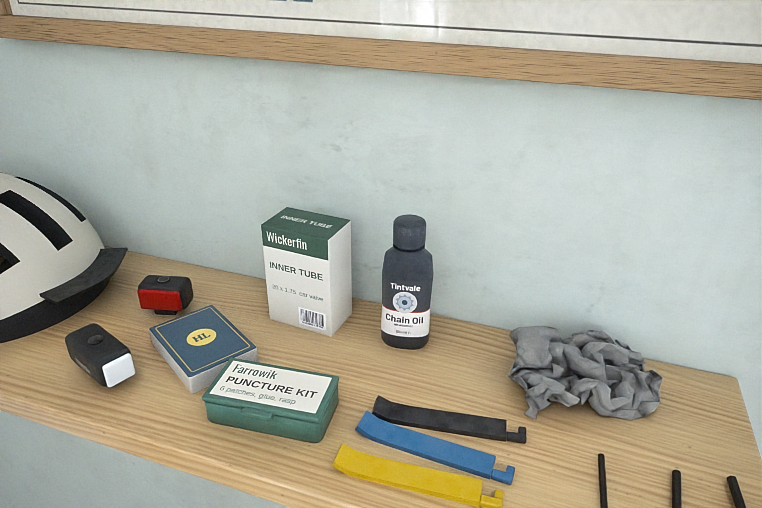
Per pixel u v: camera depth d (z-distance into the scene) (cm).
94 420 44.2
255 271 63.5
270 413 41.5
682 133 42.6
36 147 66.3
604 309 51.2
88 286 54.7
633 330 51.2
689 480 39.9
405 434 42.7
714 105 41.1
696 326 49.0
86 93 60.1
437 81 47.1
